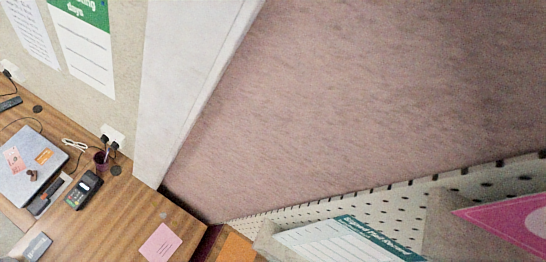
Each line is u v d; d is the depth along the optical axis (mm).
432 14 184
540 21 158
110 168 965
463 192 260
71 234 844
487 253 235
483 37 178
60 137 1035
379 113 263
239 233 813
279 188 492
